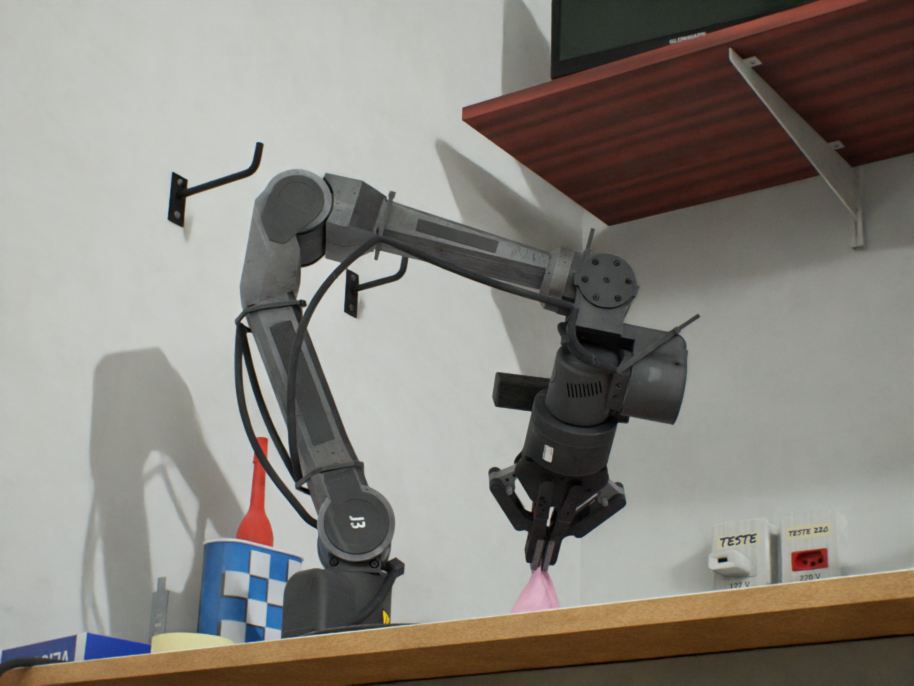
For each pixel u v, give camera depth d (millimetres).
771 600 932
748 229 2263
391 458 1946
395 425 1963
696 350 2251
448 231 1506
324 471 1403
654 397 1467
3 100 1549
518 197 2283
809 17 1860
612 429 1498
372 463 1914
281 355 1450
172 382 1669
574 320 1472
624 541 2225
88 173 1623
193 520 1660
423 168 2105
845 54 1928
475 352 2130
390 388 1968
